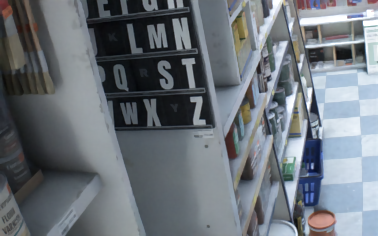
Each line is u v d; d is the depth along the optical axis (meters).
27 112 0.856
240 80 1.555
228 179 1.282
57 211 0.738
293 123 2.733
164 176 1.328
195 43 1.161
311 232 2.081
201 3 1.501
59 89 0.817
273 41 2.867
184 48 1.169
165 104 1.247
